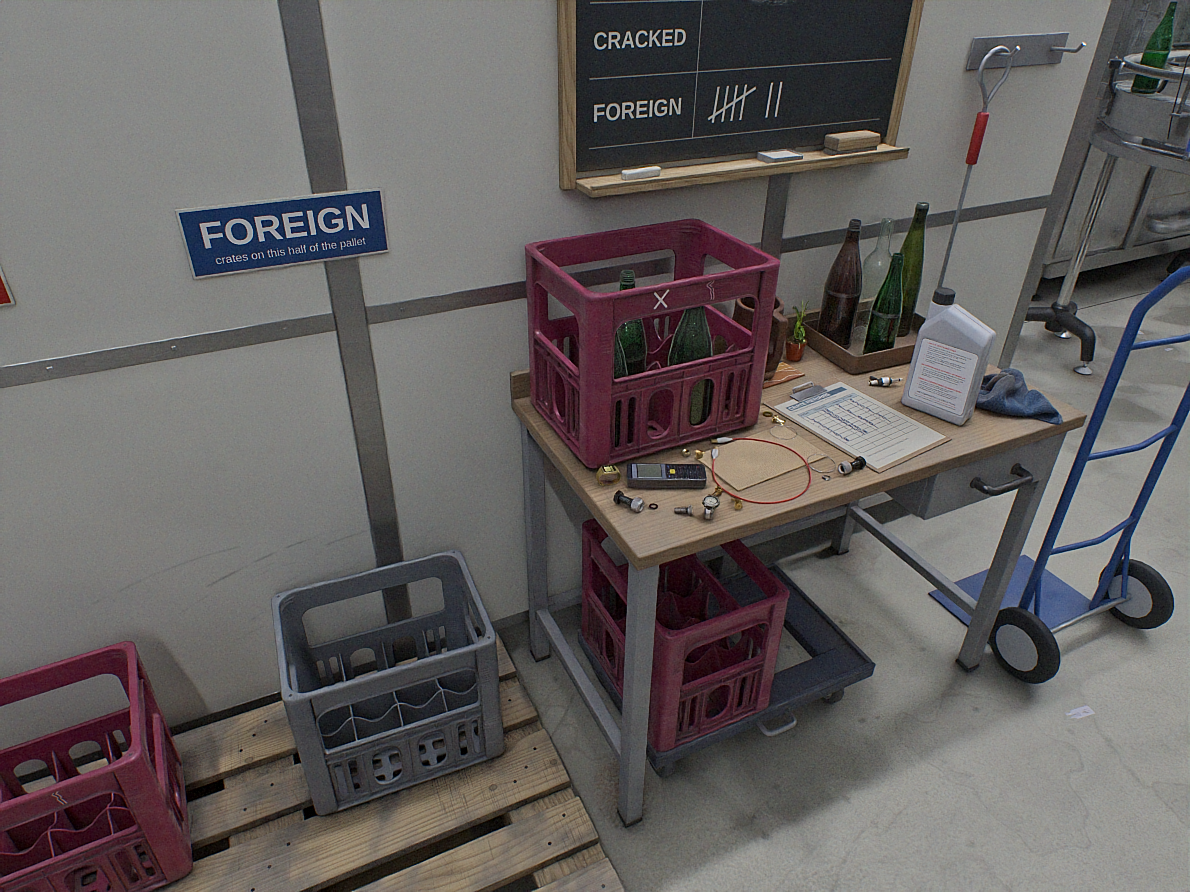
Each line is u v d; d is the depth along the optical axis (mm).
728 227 1822
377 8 1307
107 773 1335
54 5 1132
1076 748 1959
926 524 2690
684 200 1737
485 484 1878
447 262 1571
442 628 2042
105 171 1254
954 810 1818
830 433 1652
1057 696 2091
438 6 1344
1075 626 2302
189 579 1663
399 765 1722
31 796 1281
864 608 2355
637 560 1334
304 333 1515
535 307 1587
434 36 1364
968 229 2169
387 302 1557
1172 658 2204
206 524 1619
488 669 1599
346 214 1438
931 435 1649
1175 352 3809
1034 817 1805
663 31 1515
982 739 1978
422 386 1680
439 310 1612
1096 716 2039
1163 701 2081
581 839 1602
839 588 2426
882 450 1600
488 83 1440
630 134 1588
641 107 1570
